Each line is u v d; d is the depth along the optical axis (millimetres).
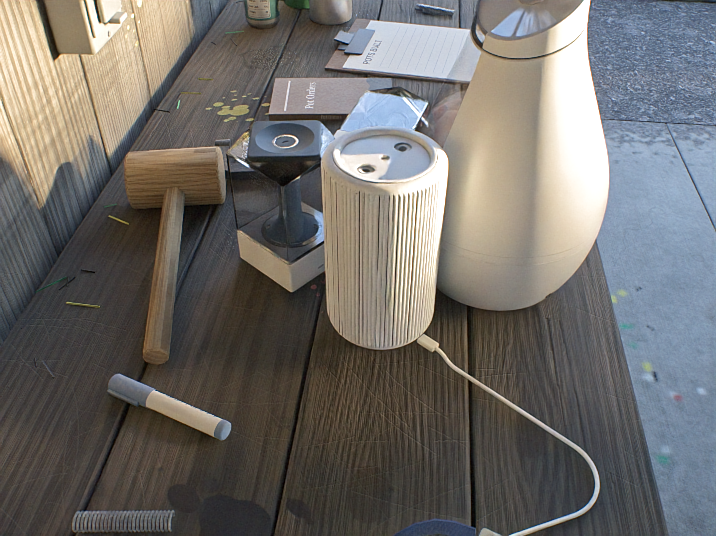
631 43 3421
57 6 777
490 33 591
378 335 667
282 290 769
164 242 773
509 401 653
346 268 626
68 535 551
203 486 584
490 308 734
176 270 757
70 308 747
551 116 600
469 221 644
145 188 838
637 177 2516
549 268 670
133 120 1055
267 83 1153
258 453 610
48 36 799
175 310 745
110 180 933
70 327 725
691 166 2573
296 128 723
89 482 587
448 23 1343
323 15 1324
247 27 1329
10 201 745
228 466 600
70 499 574
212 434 613
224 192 886
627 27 3576
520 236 639
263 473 595
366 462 602
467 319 756
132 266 799
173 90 1131
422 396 657
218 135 1022
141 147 997
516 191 620
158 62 1141
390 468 598
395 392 660
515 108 598
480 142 617
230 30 1319
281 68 1193
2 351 699
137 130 1073
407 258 608
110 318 735
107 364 687
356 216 580
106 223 861
